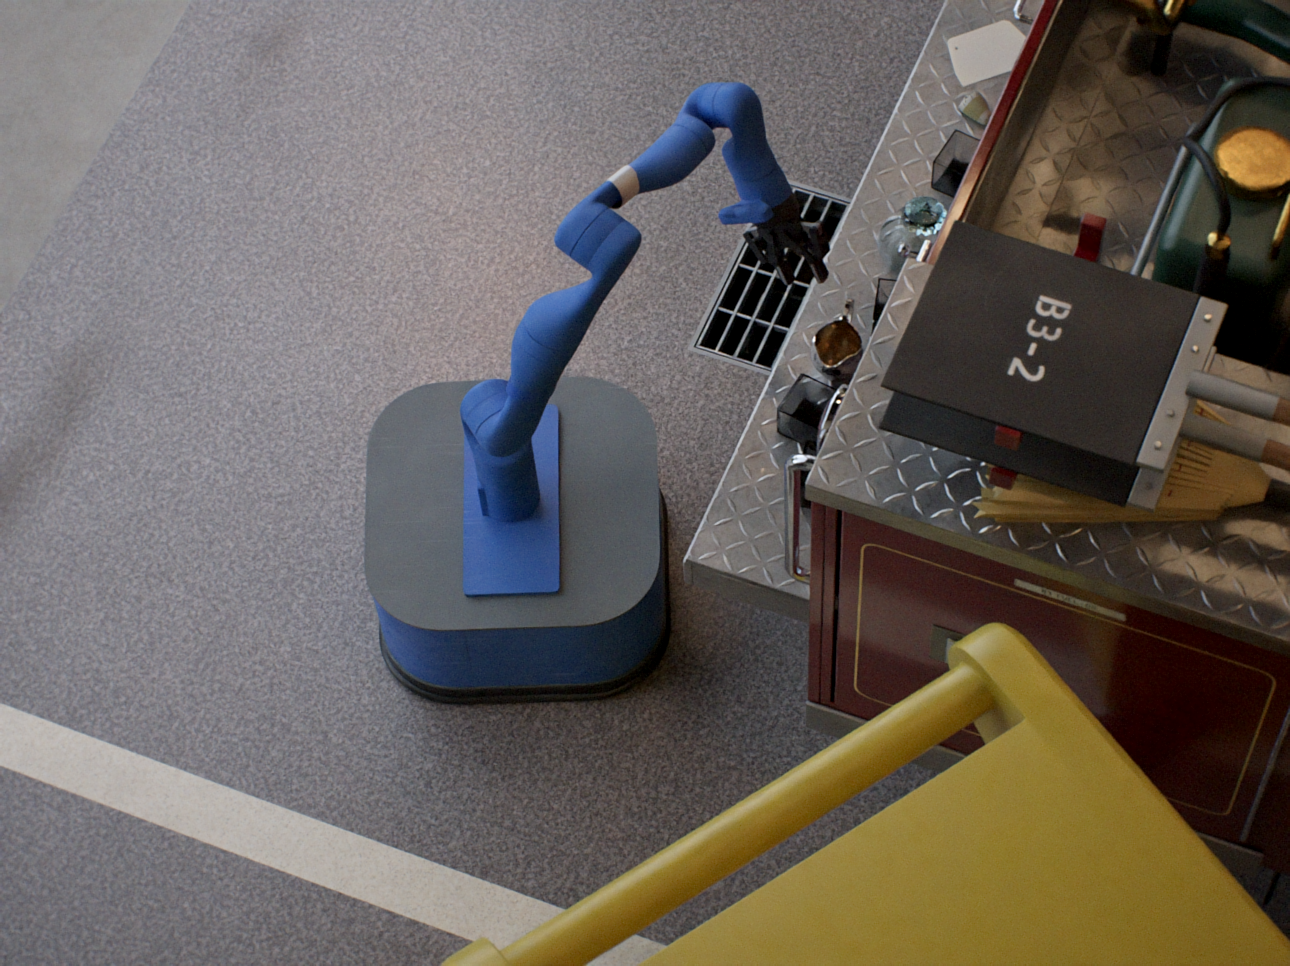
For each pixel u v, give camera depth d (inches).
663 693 203.55
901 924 141.79
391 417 200.72
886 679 177.25
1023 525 157.19
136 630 206.93
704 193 222.27
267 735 202.96
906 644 172.01
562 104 226.41
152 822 200.22
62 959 195.84
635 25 229.65
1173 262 163.48
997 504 155.72
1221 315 152.50
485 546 195.56
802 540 185.79
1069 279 153.99
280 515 210.79
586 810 199.75
